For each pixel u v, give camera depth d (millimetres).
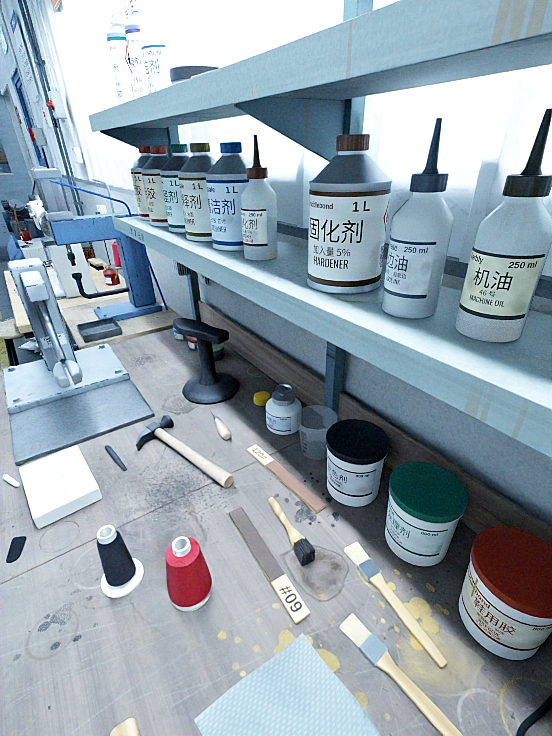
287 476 766
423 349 373
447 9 253
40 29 2323
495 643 490
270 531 666
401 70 374
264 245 677
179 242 846
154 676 489
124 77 965
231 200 715
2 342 3294
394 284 431
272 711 455
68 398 1025
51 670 498
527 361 348
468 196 545
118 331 1381
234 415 961
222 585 586
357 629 521
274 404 877
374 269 516
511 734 435
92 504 728
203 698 468
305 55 361
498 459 611
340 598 565
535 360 349
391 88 489
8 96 5079
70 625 544
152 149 974
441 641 515
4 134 5174
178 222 935
